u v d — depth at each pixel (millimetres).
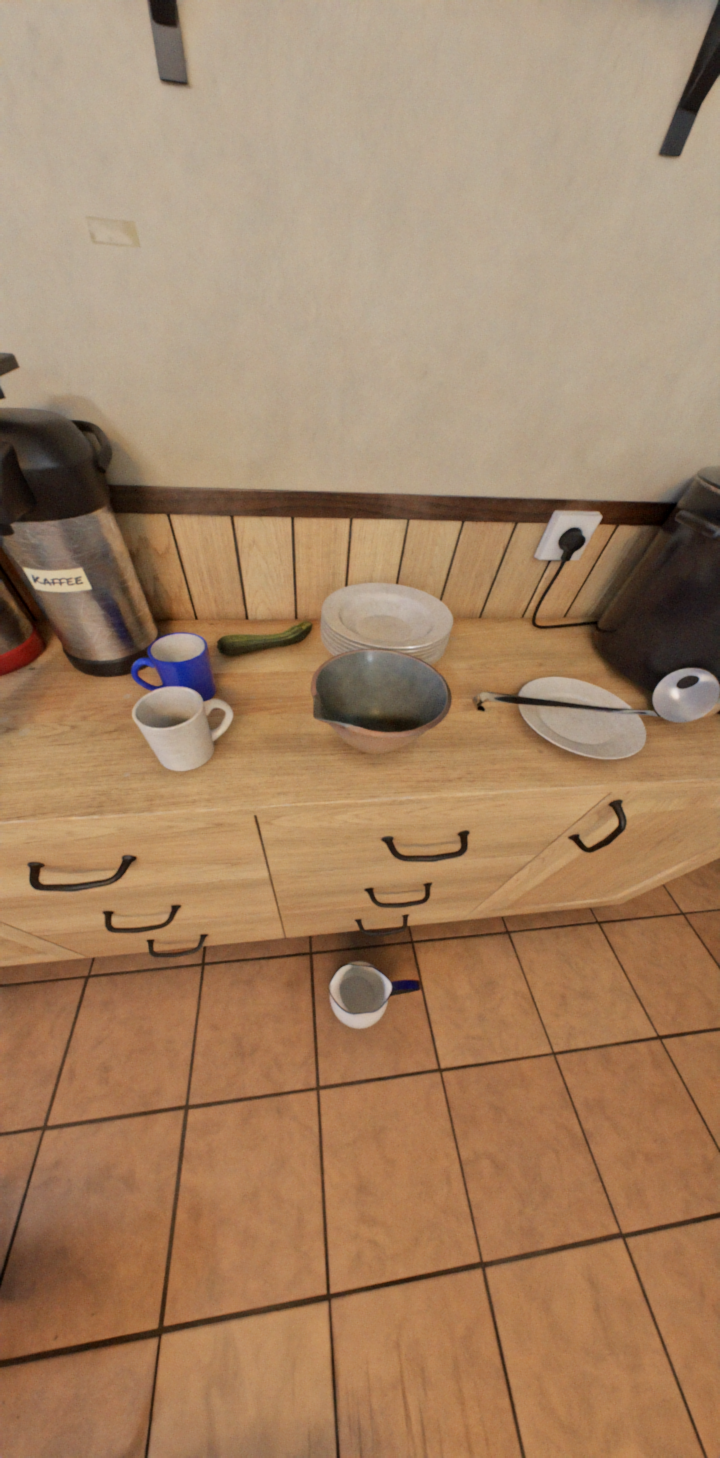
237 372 491
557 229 429
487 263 442
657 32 347
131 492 576
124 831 510
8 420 398
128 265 417
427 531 673
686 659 594
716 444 613
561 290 465
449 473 606
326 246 421
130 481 570
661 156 399
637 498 666
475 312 472
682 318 495
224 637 655
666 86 368
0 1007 1000
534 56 350
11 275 414
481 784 517
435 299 460
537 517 668
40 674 620
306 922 979
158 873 632
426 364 504
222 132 363
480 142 381
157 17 317
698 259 457
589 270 455
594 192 412
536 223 424
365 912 963
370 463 584
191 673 538
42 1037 964
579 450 600
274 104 355
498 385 528
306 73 345
